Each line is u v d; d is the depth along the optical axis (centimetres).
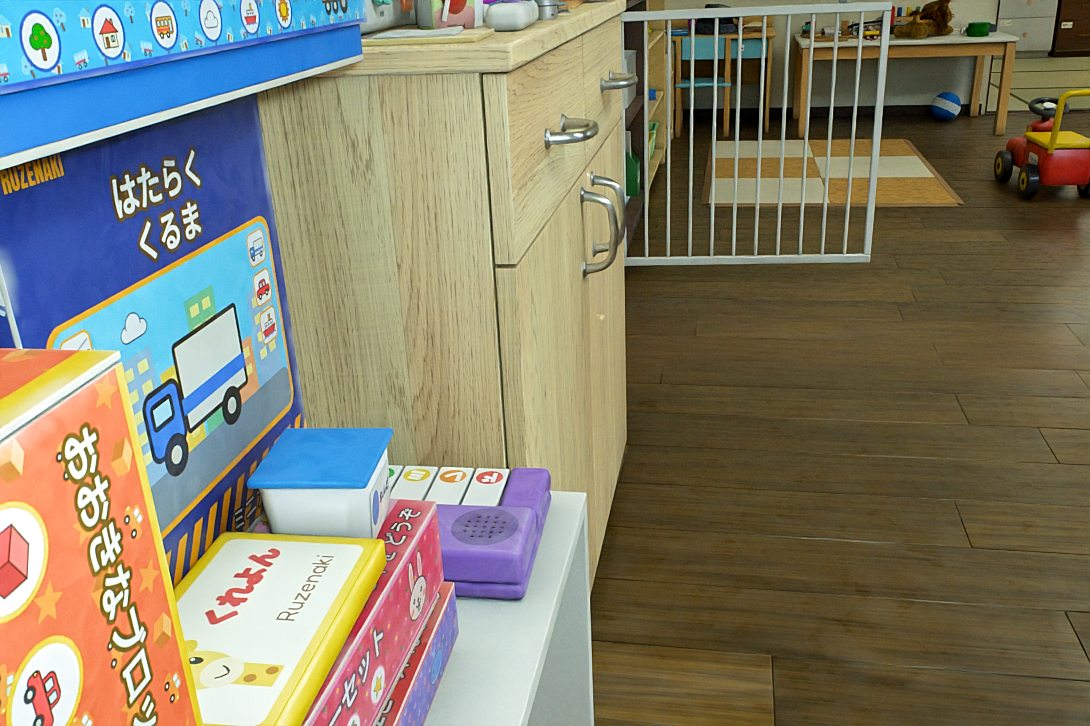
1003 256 299.3
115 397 30.6
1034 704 124.3
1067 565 151.3
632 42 348.2
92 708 29.8
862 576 151.1
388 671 55.2
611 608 146.4
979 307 258.8
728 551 159.0
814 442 192.5
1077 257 295.0
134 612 31.9
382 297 89.5
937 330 244.9
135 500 31.8
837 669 131.9
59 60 35.3
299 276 90.2
